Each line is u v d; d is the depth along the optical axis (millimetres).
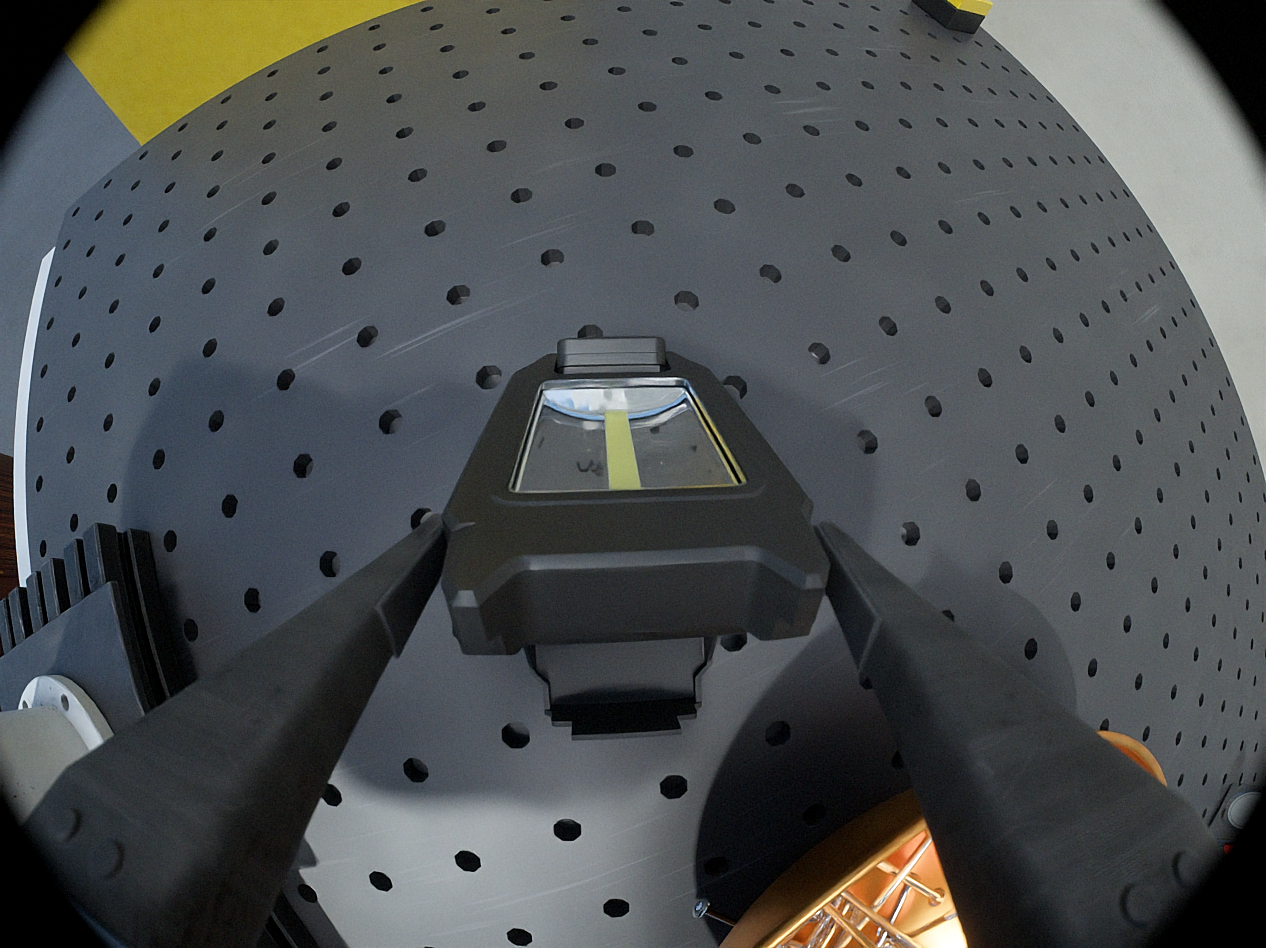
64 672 122
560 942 159
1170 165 297
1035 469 225
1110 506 225
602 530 84
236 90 262
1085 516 222
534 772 180
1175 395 255
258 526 192
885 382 228
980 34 362
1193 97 213
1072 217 284
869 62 301
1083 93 357
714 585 81
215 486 194
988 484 220
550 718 185
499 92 260
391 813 169
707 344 225
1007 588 209
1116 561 217
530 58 279
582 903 166
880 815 121
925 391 229
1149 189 345
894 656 59
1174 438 245
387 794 171
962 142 286
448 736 180
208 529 189
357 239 228
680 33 288
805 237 244
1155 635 208
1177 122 254
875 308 237
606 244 234
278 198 234
